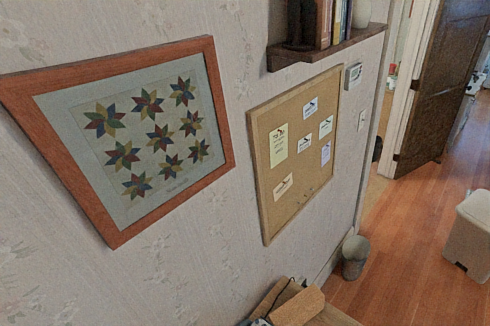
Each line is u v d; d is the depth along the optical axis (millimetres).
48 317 483
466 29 2273
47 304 473
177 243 671
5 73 340
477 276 2014
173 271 694
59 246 454
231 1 560
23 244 415
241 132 726
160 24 462
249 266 1019
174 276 703
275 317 1012
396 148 2756
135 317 643
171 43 477
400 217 2546
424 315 1848
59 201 431
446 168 3153
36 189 402
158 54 454
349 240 2036
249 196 861
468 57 2527
